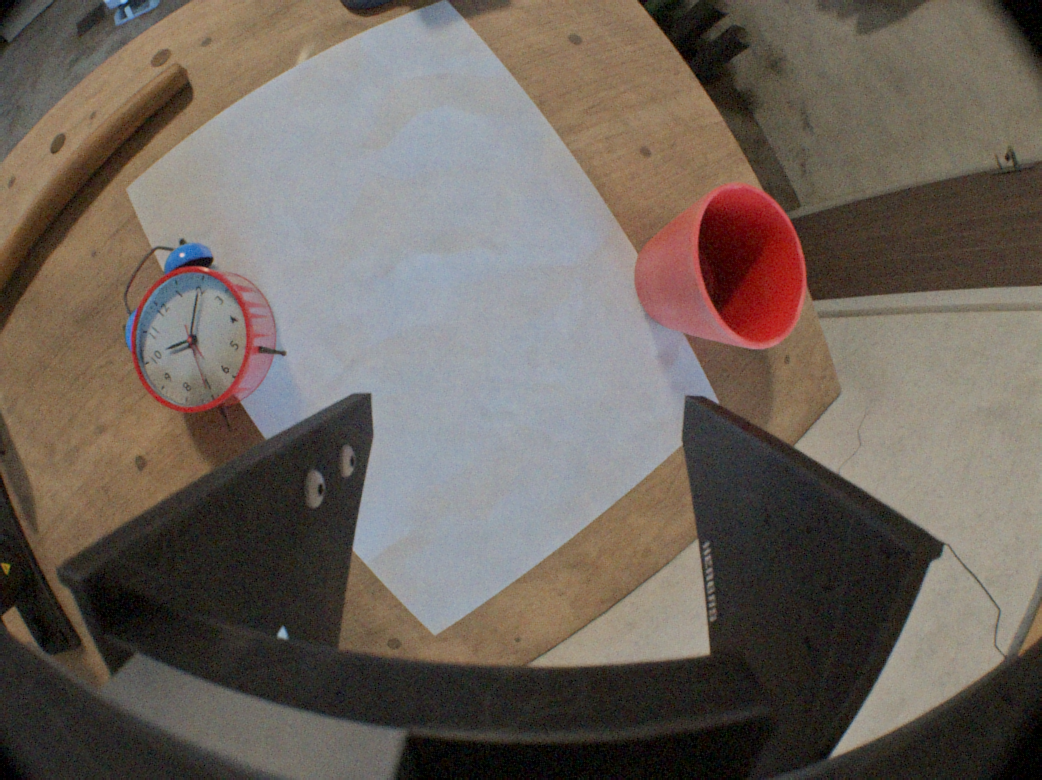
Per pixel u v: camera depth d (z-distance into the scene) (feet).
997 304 0.971
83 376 0.792
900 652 0.524
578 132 1.059
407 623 1.037
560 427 1.093
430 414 1.017
